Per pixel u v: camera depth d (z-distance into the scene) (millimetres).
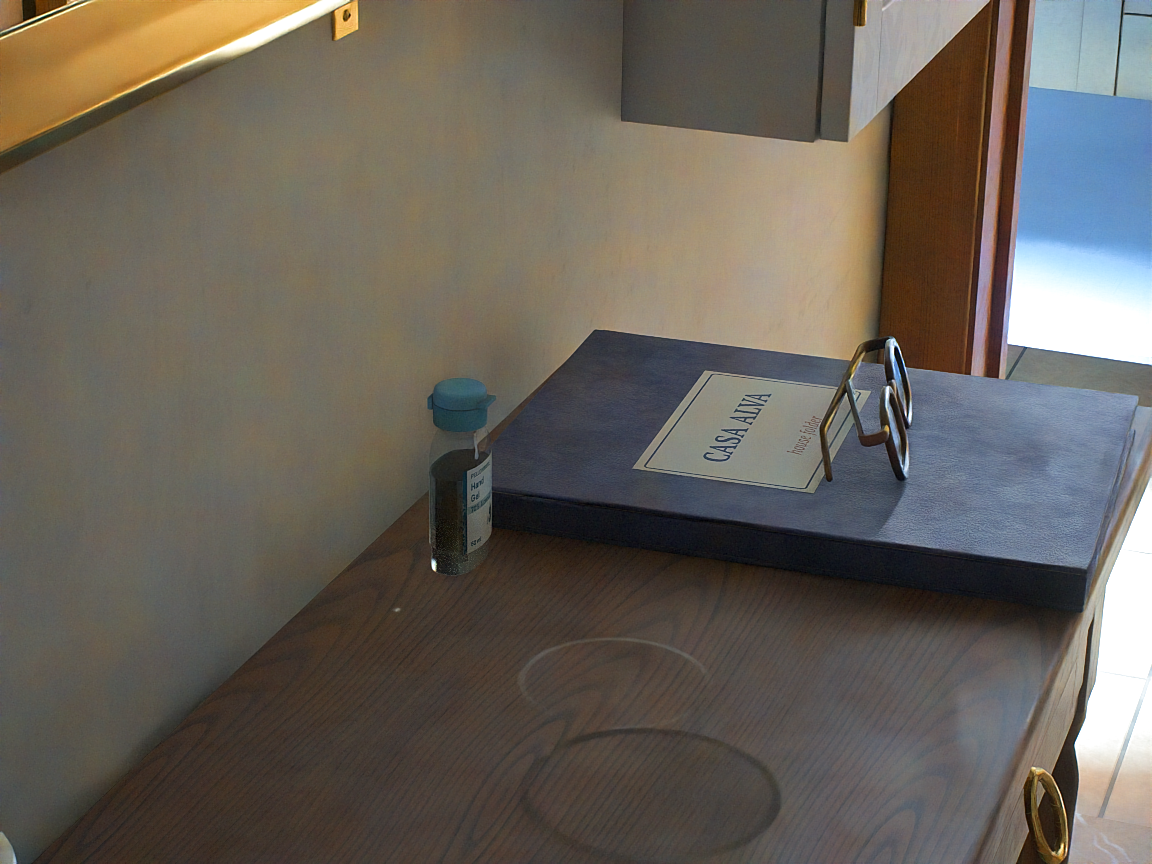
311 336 1156
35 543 951
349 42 1147
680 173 1653
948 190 2207
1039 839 1140
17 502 935
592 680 1083
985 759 1025
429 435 1309
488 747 1029
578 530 1210
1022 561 1148
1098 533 1178
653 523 1196
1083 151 3873
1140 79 4377
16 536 938
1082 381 3624
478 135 1311
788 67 1473
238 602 1125
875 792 1000
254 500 1125
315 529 1191
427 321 1284
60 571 972
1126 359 3075
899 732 1045
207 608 1096
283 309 1124
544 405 1312
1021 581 1151
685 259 1692
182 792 993
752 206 1830
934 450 1264
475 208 1322
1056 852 1158
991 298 2319
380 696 1067
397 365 1255
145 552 1035
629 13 1496
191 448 1060
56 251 935
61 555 971
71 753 1001
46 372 941
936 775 1013
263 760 1017
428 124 1247
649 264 1619
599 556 1197
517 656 1102
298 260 1131
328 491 1199
